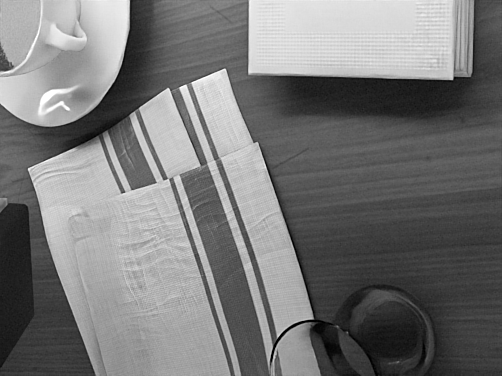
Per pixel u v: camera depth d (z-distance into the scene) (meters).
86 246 0.583
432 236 0.467
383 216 0.482
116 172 0.588
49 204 0.616
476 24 0.434
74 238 0.584
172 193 0.558
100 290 0.580
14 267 0.072
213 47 0.529
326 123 0.492
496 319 0.454
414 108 0.460
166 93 0.552
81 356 0.646
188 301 0.566
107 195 0.598
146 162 0.571
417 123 0.461
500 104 0.434
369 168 0.482
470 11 0.427
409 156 0.467
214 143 0.539
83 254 0.581
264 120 0.516
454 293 0.465
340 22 0.453
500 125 0.435
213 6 0.524
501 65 0.430
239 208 0.530
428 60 0.428
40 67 0.567
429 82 0.453
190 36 0.537
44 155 0.632
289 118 0.506
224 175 0.532
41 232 0.648
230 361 0.553
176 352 0.580
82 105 0.573
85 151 0.602
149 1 0.551
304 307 0.518
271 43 0.478
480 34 0.433
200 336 0.565
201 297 0.558
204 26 0.530
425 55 0.429
